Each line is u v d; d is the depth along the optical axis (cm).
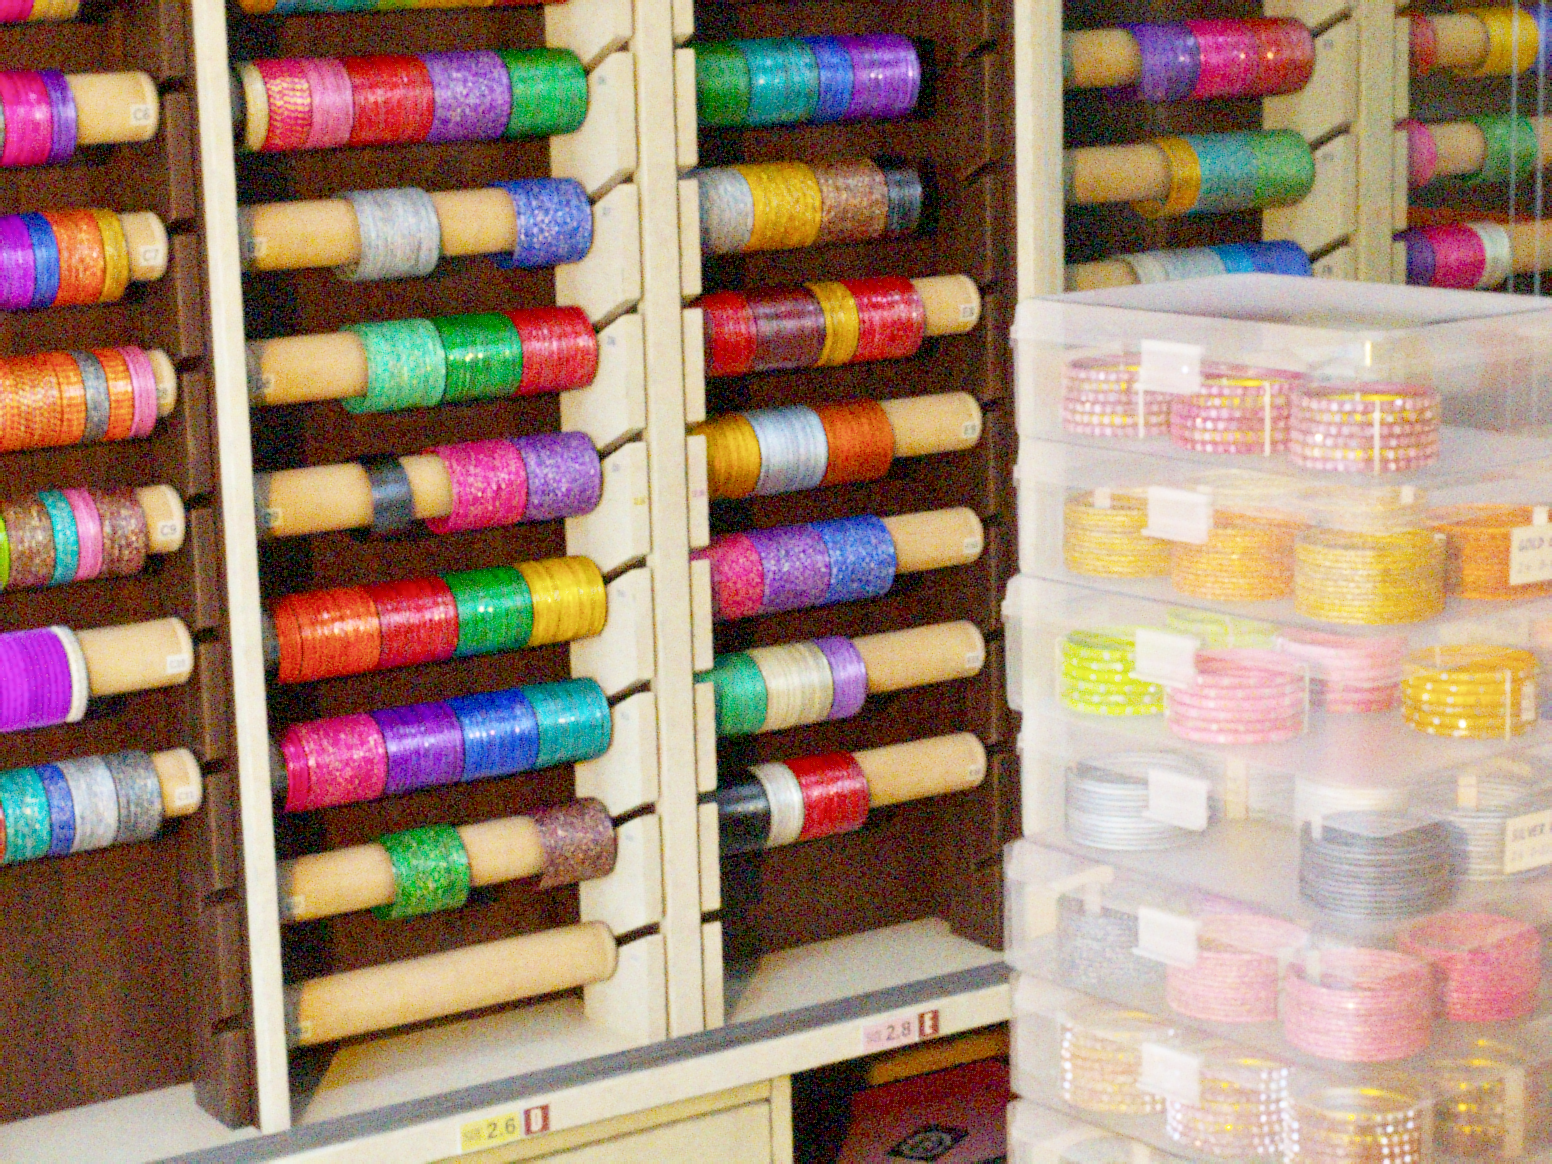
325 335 232.3
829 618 271.8
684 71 238.4
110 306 232.6
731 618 254.1
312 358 230.1
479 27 245.4
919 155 269.6
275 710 244.7
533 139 249.4
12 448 219.7
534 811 247.9
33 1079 238.4
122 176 231.6
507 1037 254.1
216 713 229.2
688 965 250.4
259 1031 232.1
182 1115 238.6
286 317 240.3
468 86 232.5
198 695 229.5
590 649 249.9
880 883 279.1
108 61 229.7
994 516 266.0
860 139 266.1
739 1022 253.2
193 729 231.2
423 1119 235.6
